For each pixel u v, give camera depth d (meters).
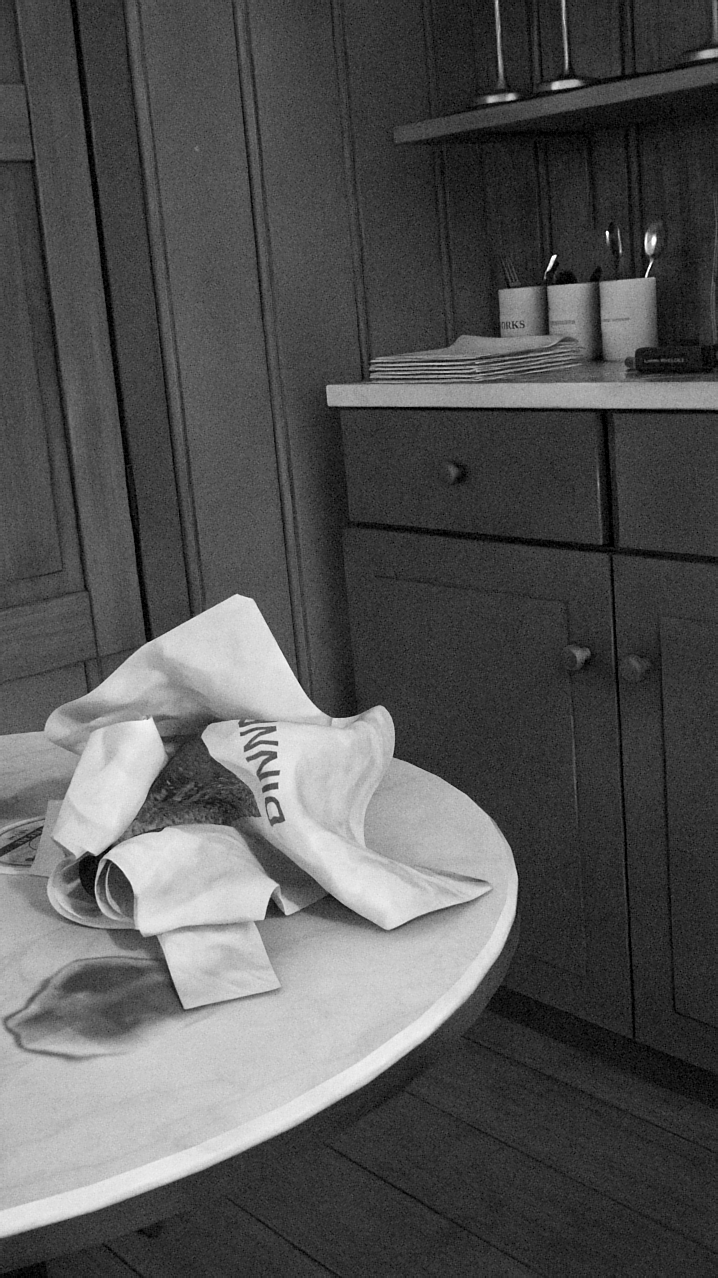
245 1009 0.614
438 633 1.946
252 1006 0.616
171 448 1.977
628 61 2.042
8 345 1.772
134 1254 1.635
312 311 2.104
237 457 2.048
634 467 1.644
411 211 2.204
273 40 2.007
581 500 1.714
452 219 2.259
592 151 2.121
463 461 1.850
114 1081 0.565
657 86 1.702
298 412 2.108
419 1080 1.947
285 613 2.135
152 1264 1.615
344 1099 0.554
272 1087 0.552
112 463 1.880
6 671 1.816
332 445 2.156
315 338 2.113
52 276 1.795
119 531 1.898
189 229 1.955
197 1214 1.698
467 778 1.963
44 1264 0.810
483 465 1.824
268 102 2.013
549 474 1.744
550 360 1.924
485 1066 1.967
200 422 2.001
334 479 2.166
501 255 2.095
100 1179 0.502
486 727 1.913
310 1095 0.546
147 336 1.897
